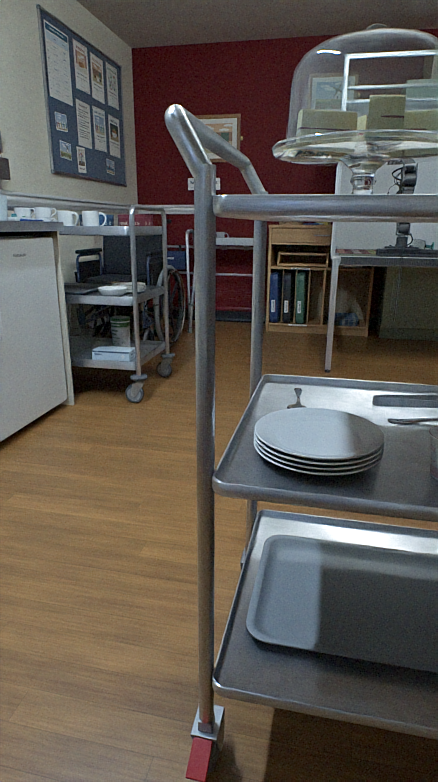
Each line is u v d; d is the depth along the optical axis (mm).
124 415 2425
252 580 980
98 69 3733
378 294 4481
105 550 1418
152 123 4452
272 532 1134
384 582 971
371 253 3216
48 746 881
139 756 866
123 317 2833
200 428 628
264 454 709
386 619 879
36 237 2155
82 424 2312
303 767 850
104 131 3905
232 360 3433
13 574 1316
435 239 3733
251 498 623
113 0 3381
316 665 790
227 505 1652
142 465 1922
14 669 1034
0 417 1999
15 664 1046
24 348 2124
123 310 4194
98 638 1115
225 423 2338
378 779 832
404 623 870
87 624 1154
